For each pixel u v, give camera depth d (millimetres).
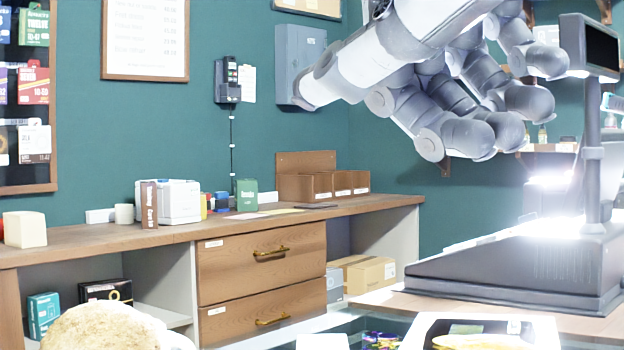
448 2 342
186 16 2459
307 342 739
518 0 462
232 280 2154
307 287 2441
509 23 467
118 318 492
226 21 2642
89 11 2157
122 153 2288
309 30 2918
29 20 1847
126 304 2005
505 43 468
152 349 488
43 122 2023
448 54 480
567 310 820
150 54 2352
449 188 2953
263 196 2795
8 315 1551
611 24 2450
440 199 2983
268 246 2279
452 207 2948
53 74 2034
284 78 2832
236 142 2707
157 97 2397
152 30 2353
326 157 3125
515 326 586
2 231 1750
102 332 473
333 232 3183
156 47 2371
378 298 942
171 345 578
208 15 2568
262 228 2236
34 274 2015
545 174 2672
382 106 451
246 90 2740
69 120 2120
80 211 2162
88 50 2164
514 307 861
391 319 864
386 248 3150
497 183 2808
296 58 2859
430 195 3014
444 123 434
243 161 2740
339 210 2551
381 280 2967
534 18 2650
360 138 3234
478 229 2874
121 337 478
